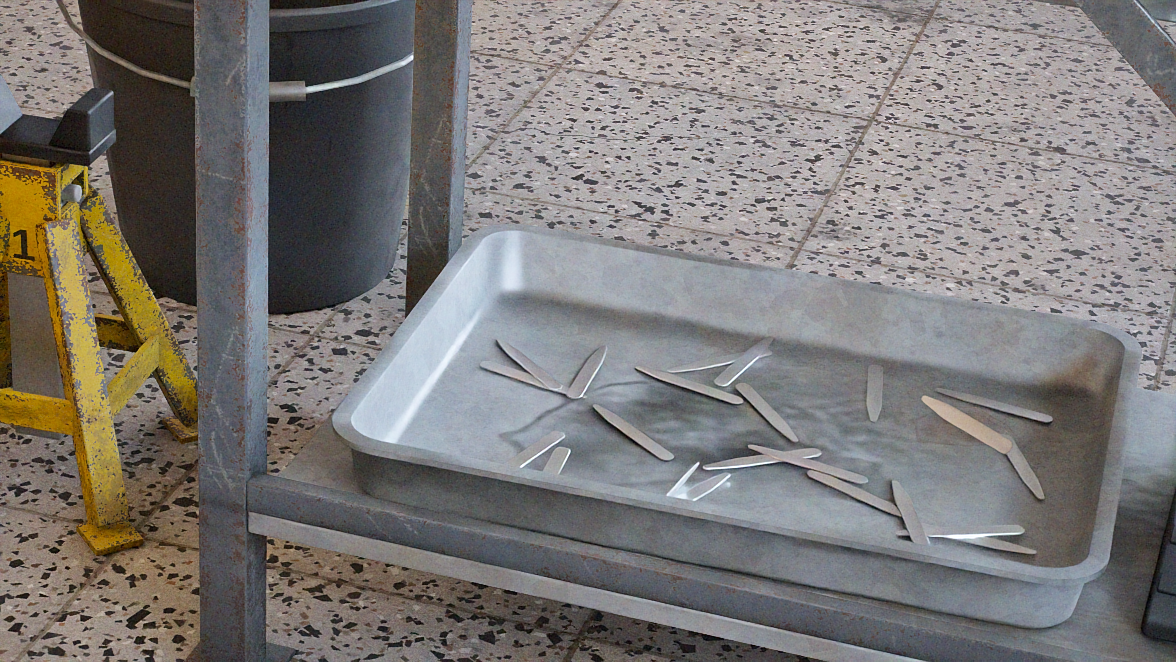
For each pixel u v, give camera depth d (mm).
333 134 1819
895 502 1462
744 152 2226
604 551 1364
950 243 2081
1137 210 2164
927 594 1357
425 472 1407
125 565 1578
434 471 1404
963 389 1591
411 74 1849
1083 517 1451
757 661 1526
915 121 2315
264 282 1376
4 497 1641
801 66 2422
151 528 1619
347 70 1793
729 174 2181
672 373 1587
